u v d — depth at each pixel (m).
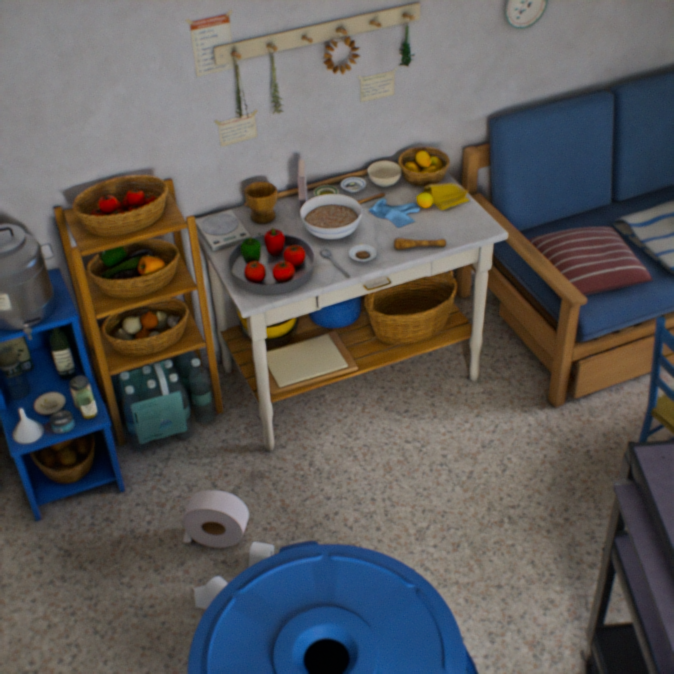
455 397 4.454
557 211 4.625
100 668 3.529
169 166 3.966
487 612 3.636
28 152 3.699
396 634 2.603
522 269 4.473
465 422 4.339
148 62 3.678
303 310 3.868
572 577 3.733
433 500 4.028
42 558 3.891
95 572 3.832
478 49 4.220
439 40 4.118
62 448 4.054
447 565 3.794
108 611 3.701
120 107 3.738
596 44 4.454
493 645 3.536
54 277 3.983
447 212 4.108
